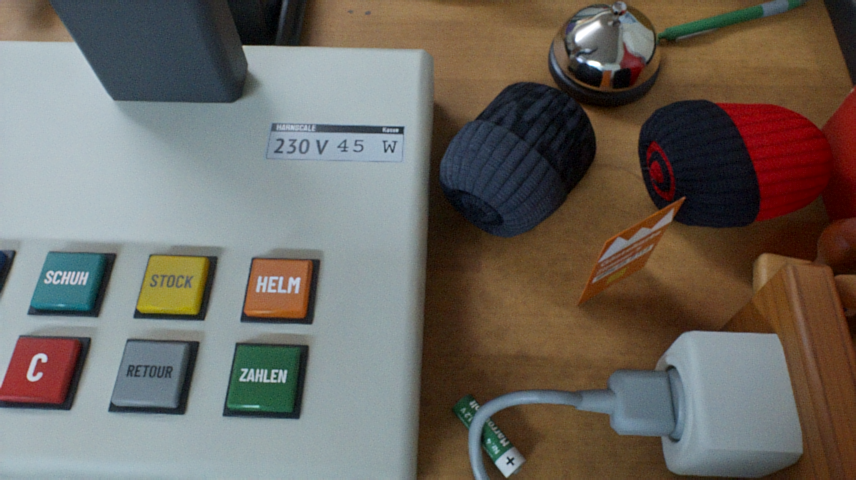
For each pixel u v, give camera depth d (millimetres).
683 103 442
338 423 347
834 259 375
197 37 393
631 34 484
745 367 329
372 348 366
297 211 409
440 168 444
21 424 349
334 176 421
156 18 381
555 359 418
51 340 363
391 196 413
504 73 531
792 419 317
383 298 381
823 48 538
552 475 385
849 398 303
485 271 448
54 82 462
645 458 388
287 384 349
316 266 389
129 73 422
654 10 562
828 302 325
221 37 404
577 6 565
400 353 365
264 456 340
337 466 337
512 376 413
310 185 418
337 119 443
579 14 503
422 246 404
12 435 347
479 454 376
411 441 348
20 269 393
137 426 348
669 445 355
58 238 403
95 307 379
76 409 353
